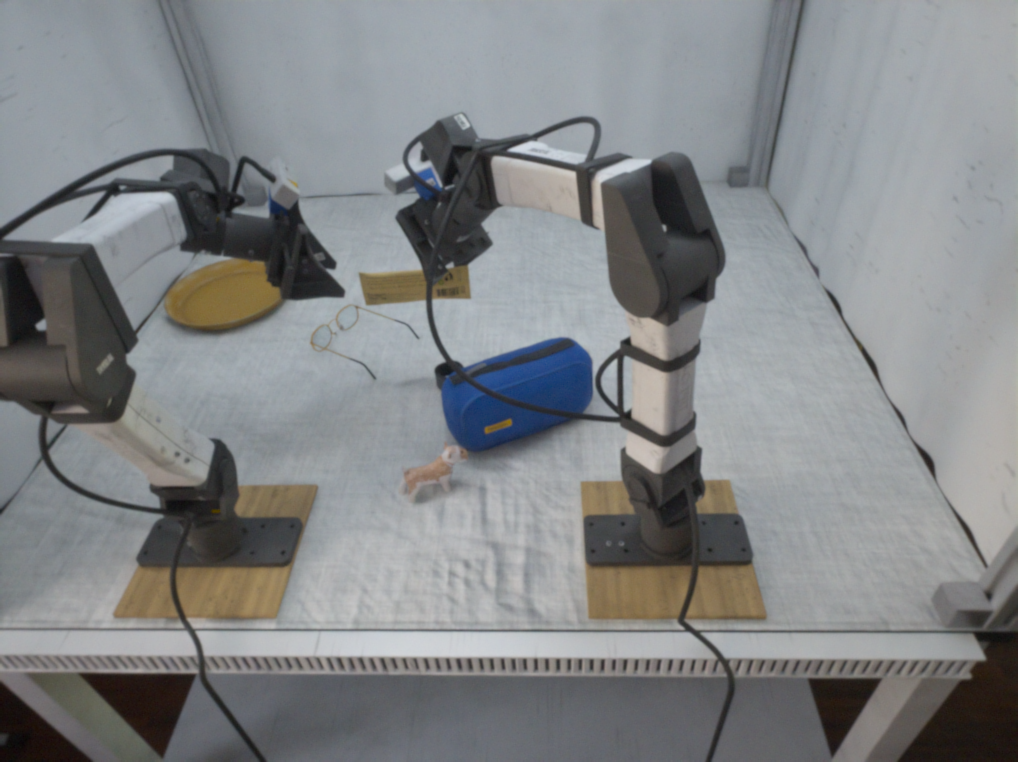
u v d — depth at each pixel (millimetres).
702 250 605
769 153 1529
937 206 900
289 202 812
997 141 766
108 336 595
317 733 1326
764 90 1443
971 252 823
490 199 749
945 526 844
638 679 1369
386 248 1465
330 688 1392
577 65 1467
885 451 943
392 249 1460
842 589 787
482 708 1343
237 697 1390
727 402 1037
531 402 944
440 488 940
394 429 1035
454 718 1332
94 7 1186
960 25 829
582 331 1196
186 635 796
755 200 1531
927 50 906
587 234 1459
